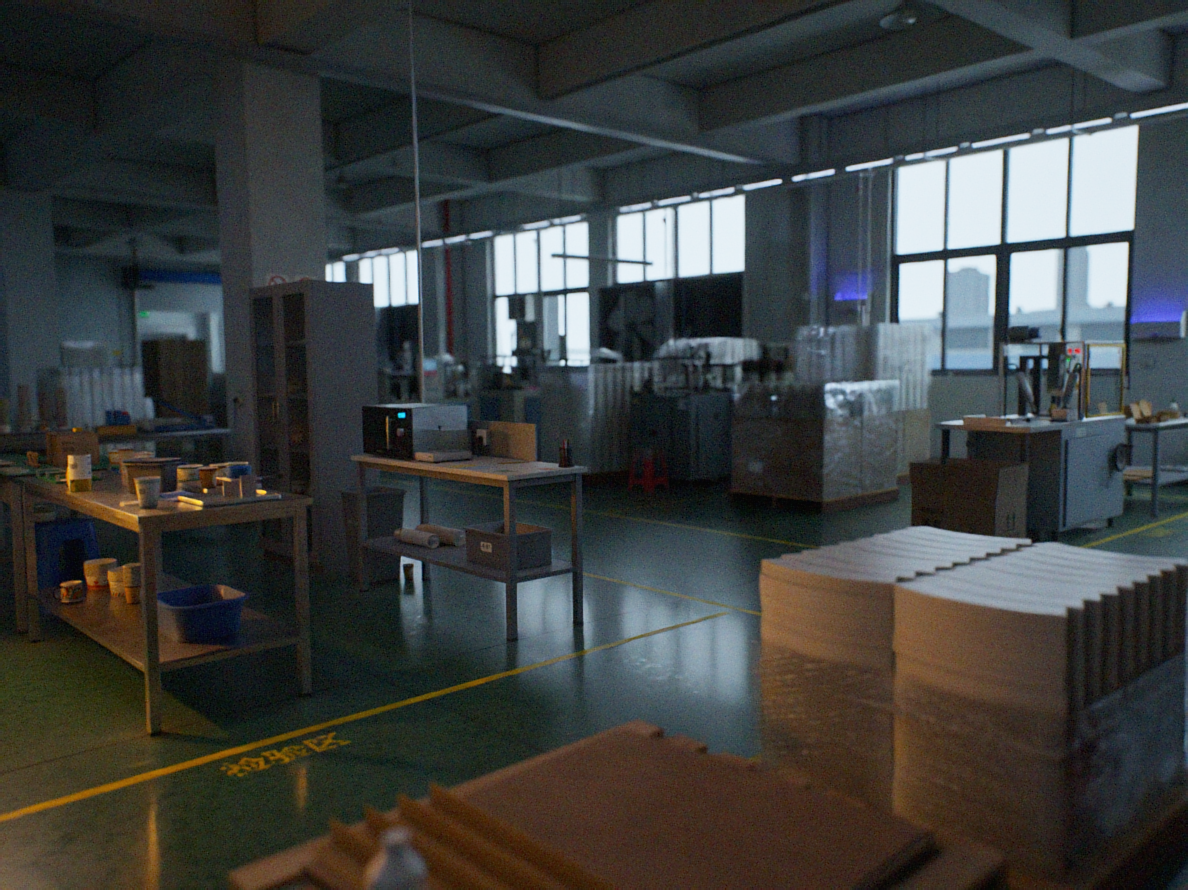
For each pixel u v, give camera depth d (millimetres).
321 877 1787
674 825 1962
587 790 2125
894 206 12422
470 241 17782
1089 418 7155
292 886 2515
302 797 3023
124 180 15175
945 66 9291
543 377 11064
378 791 3054
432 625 4966
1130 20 8122
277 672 4248
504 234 16930
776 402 8717
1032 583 2536
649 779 2176
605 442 10783
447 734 3508
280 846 2722
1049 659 2237
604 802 2066
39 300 14481
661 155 15152
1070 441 6886
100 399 12077
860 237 11545
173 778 3183
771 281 13593
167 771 3237
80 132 11515
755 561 6452
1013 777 2296
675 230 15210
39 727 3661
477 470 4794
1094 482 7201
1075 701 2305
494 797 2098
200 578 6154
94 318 22935
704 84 11326
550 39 9702
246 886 1817
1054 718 2243
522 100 9782
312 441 6123
